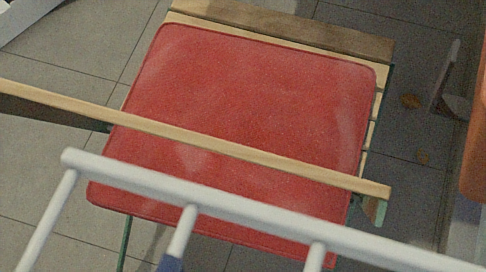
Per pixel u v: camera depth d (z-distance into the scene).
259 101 0.979
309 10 1.708
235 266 1.362
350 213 1.143
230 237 0.896
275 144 0.942
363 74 1.028
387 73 1.057
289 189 0.912
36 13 1.678
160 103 0.983
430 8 1.709
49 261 1.370
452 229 1.294
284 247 0.886
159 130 0.627
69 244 1.389
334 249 0.350
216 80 1.003
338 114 0.976
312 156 0.936
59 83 1.597
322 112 0.974
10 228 1.408
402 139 1.512
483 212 1.312
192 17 1.118
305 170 0.604
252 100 0.979
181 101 0.981
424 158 1.487
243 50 1.038
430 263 0.334
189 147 0.944
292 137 0.948
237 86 0.993
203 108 0.973
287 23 1.110
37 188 1.455
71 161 0.366
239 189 0.910
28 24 1.679
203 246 1.385
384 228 1.402
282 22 1.111
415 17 1.694
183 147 0.945
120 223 1.412
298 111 0.973
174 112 0.972
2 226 1.410
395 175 1.466
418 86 1.586
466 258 1.264
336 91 0.996
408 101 1.562
